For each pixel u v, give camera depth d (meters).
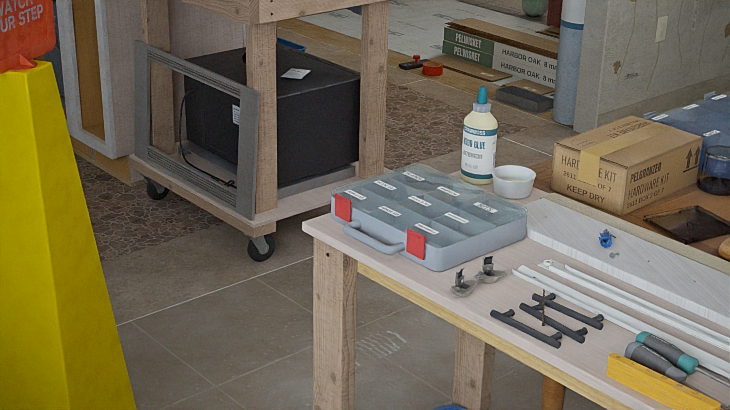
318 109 3.777
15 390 2.379
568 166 2.357
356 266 2.121
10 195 2.238
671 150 2.344
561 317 1.817
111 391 2.504
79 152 4.583
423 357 3.219
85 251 2.373
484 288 1.903
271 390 3.047
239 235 3.936
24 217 2.243
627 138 2.393
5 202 2.246
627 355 1.680
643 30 4.917
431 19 6.745
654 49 5.020
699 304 1.827
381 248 1.978
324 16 6.756
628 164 2.259
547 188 2.414
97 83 4.380
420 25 6.611
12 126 2.189
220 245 3.860
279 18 3.423
